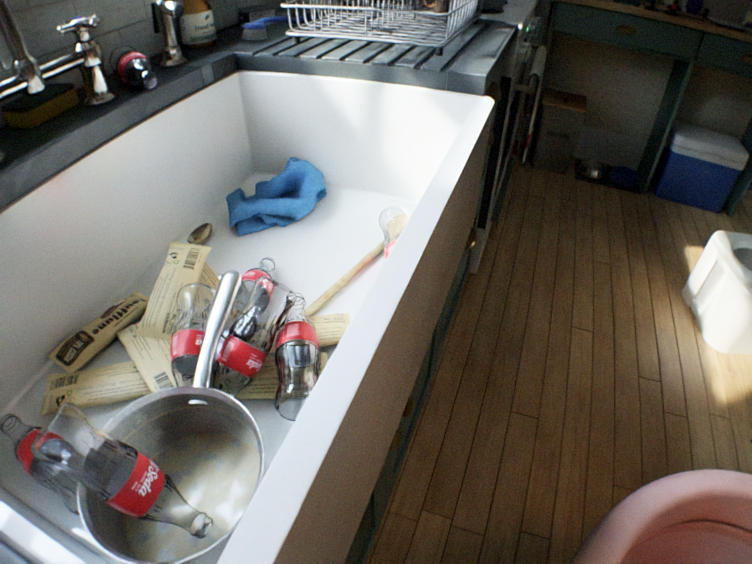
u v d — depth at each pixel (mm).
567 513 1035
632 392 1304
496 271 1714
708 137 1985
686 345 1445
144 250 664
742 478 591
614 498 1059
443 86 678
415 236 391
